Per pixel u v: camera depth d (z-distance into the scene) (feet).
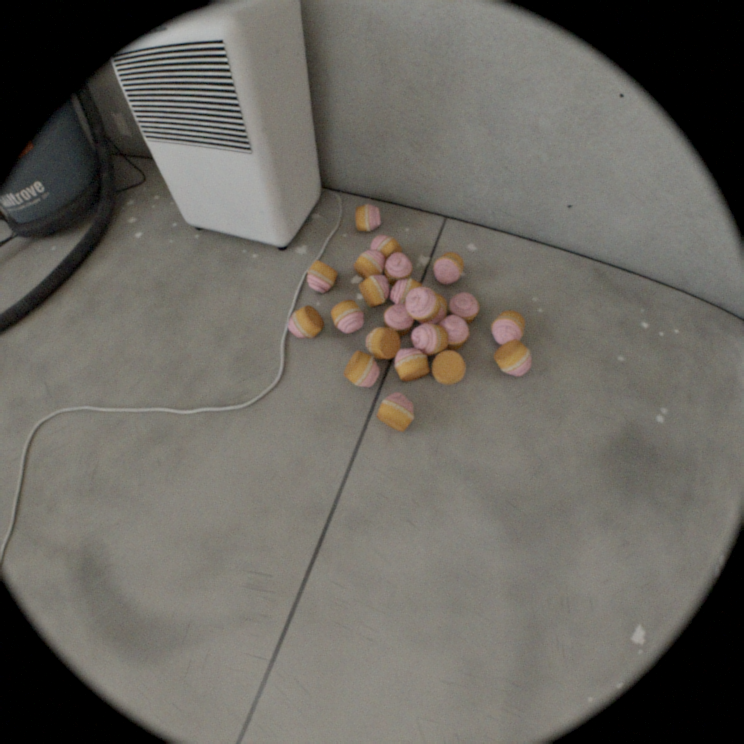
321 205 2.930
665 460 1.958
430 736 1.422
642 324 2.381
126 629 1.626
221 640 1.620
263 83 1.681
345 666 1.572
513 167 2.273
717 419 2.056
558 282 2.544
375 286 2.307
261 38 1.512
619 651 1.533
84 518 1.870
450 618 1.656
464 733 1.420
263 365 2.280
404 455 2.014
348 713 1.479
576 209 2.345
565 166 2.124
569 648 1.566
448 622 1.649
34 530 1.829
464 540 1.815
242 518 1.879
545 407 2.124
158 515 1.884
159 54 1.505
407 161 2.529
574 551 1.769
